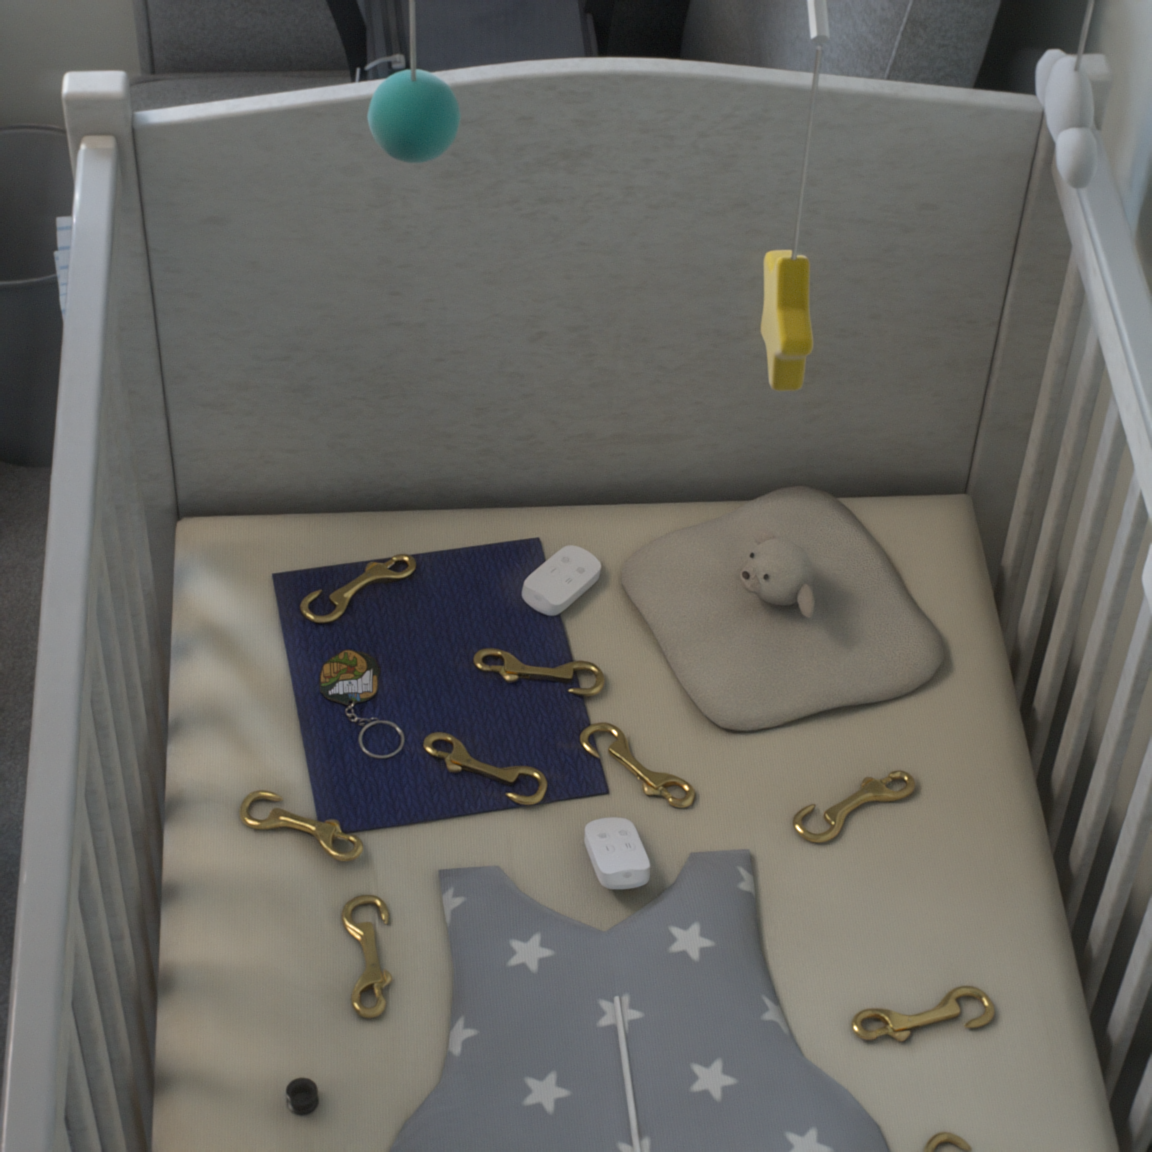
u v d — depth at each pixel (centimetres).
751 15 220.1
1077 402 172.2
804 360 110.9
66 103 165.5
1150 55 174.2
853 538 190.5
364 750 176.8
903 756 178.9
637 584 187.2
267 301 179.7
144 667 184.2
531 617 185.3
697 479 196.0
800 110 170.7
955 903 171.2
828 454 195.0
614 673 182.6
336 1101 160.2
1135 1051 185.6
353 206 174.0
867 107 170.9
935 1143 159.2
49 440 264.2
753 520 191.2
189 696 180.6
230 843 172.3
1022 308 184.6
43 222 268.4
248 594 186.2
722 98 169.5
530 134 170.6
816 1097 159.6
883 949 168.7
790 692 181.1
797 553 181.7
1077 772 198.9
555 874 171.6
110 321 160.0
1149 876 180.7
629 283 180.9
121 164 169.4
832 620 184.3
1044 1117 161.2
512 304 181.6
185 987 165.4
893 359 188.1
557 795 175.3
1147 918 159.9
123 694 166.4
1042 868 173.8
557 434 191.4
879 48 186.4
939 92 171.3
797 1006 165.7
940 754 179.1
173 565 198.2
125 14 254.2
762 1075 160.0
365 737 177.9
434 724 178.8
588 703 180.8
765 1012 163.6
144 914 175.4
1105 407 187.9
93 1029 146.1
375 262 177.8
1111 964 191.1
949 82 185.9
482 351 184.7
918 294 183.6
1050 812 182.9
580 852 172.8
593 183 174.0
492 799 174.9
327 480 193.2
